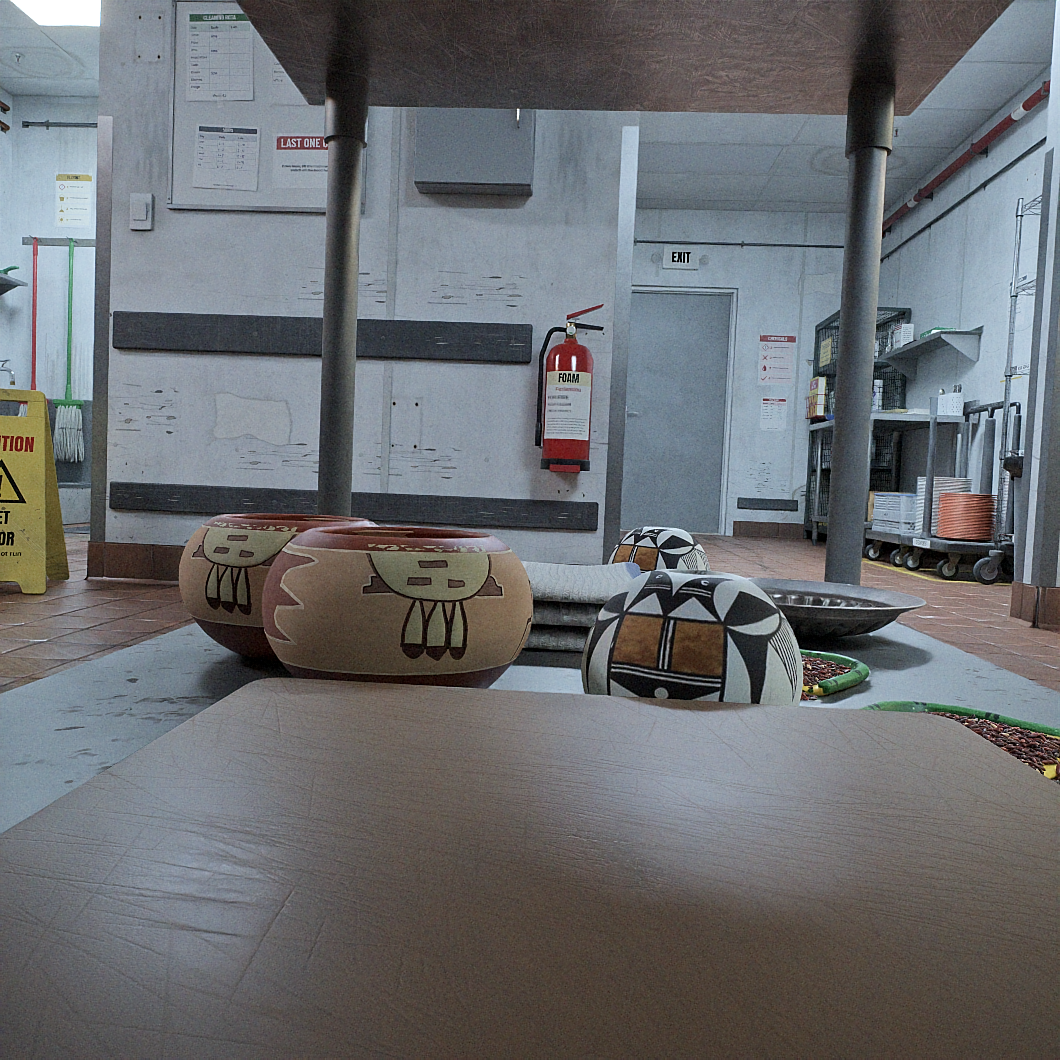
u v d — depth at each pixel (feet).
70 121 19.066
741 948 0.588
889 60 3.183
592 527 9.310
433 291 9.363
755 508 25.168
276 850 0.709
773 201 23.941
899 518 16.345
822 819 0.827
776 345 24.973
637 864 0.711
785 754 1.027
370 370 9.443
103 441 9.648
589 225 9.235
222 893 0.633
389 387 9.430
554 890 0.660
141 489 9.579
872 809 0.859
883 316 24.142
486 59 3.304
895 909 0.652
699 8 2.892
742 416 25.128
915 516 15.459
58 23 15.899
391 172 9.321
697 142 20.088
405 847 0.725
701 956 0.575
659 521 25.759
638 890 0.666
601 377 9.302
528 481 9.399
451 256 9.335
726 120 18.843
